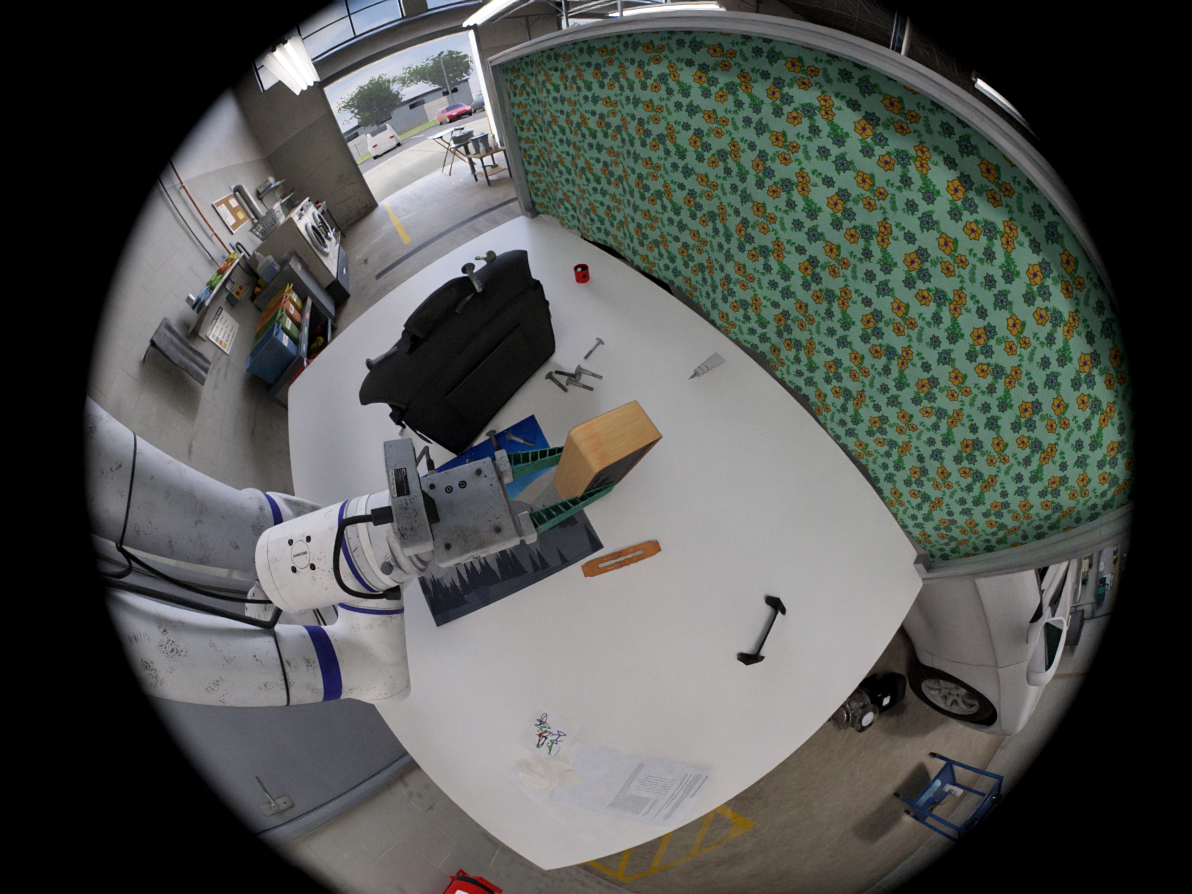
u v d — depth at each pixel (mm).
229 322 816
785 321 567
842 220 304
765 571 521
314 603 178
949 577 367
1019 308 104
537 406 670
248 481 817
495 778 362
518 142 706
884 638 427
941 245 182
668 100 319
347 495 610
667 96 311
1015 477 192
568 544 559
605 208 747
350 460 646
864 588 481
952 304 216
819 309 461
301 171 1658
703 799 329
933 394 326
